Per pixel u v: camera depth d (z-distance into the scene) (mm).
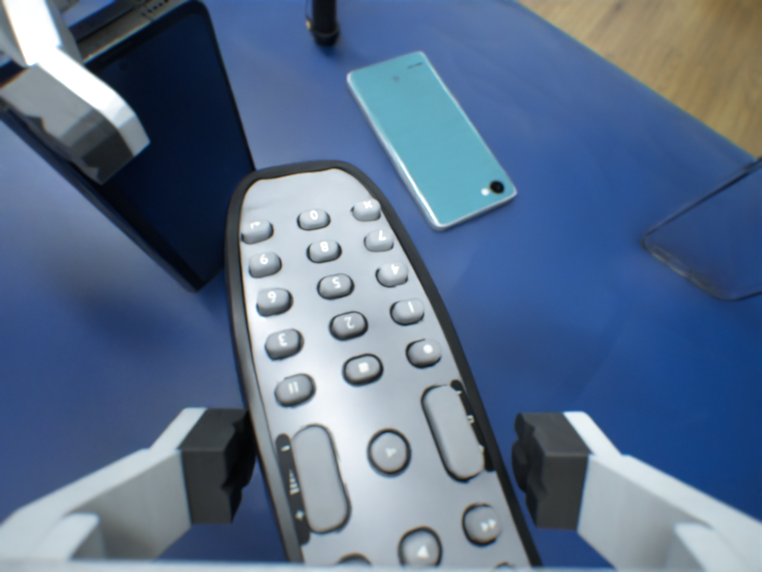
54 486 207
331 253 104
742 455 249
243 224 106
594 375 256
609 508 74
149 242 180
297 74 311
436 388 89
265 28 324
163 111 140
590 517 78
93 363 228
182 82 139
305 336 94
